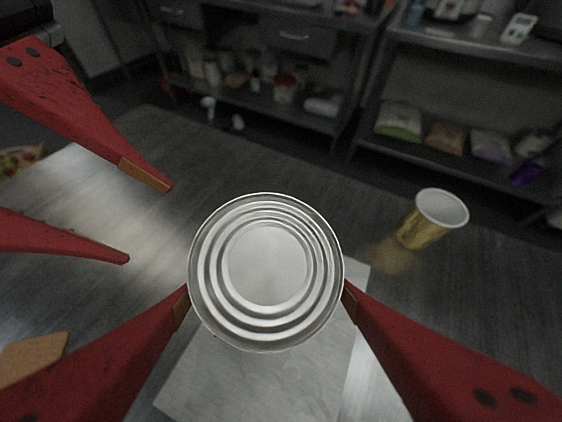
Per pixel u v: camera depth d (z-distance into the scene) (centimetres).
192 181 48.4
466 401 5.6
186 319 32.1
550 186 150.1
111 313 32.2
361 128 153.5
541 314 34.4
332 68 201.0
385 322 8.9
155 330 8.7
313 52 132.1
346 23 114.6
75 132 11.4
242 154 54.4
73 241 9.8
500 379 6.1
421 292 35.8
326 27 121.0
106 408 6.0
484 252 40.6
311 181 49.8
